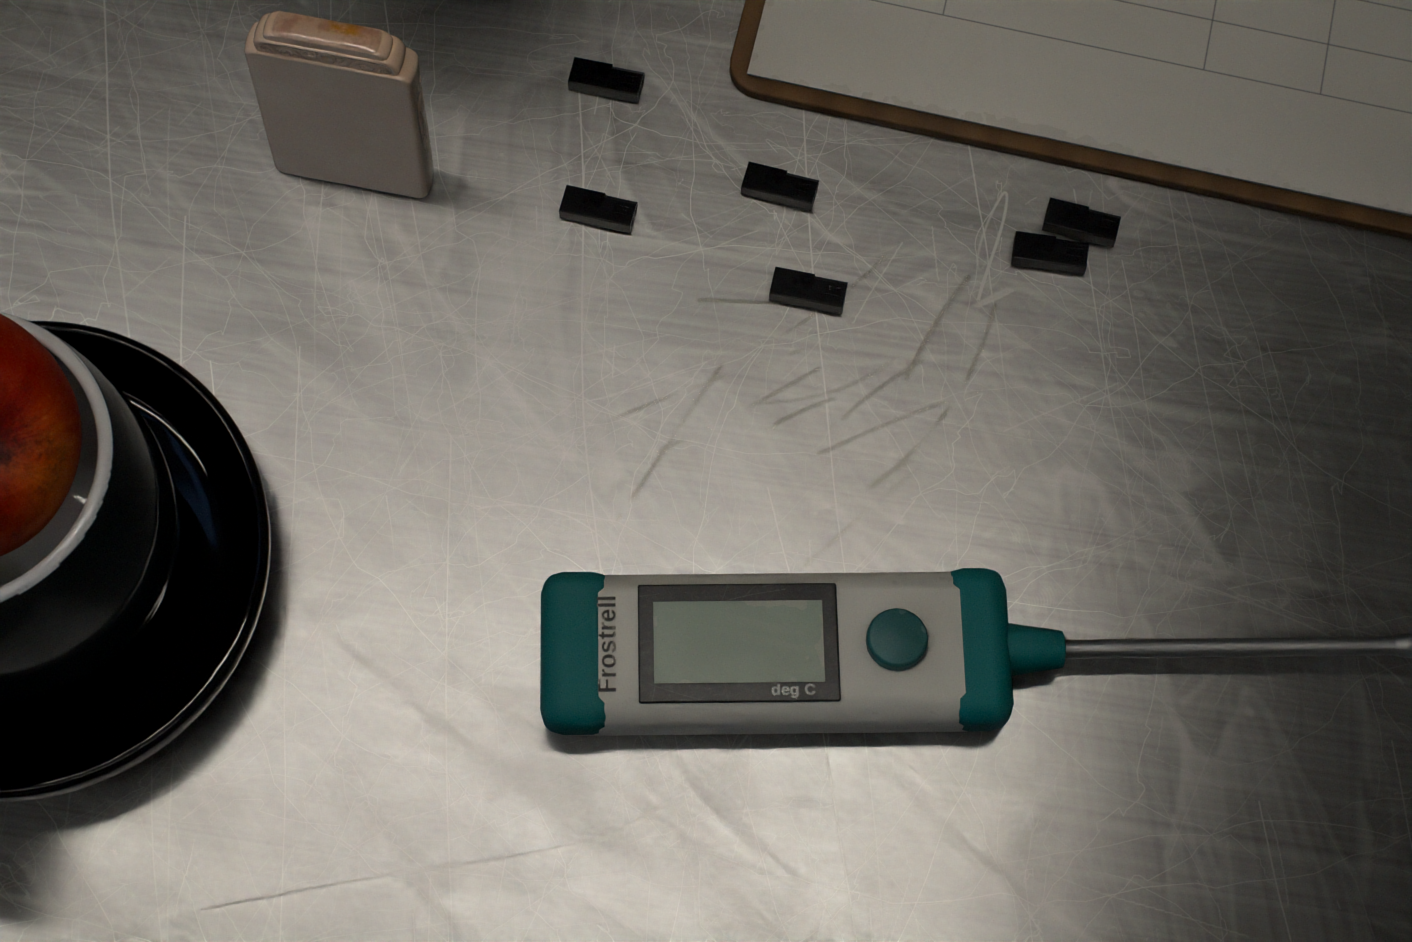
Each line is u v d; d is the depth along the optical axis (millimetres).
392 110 640
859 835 623
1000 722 619
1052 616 645
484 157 690
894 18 704
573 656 617
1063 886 619
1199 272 682
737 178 690
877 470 659
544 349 669
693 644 618
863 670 618
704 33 706
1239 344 675
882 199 688
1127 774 630
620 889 617
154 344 667
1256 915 618
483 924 613
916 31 702
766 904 616
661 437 661
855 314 675
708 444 660
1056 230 683
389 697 633
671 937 613
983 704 615
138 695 622
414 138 652
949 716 617
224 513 640
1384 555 654
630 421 662
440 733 630
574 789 626
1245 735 635
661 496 655
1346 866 623
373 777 625
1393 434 666
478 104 696
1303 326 677
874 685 617
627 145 693
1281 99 697
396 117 643
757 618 621
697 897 616
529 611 642
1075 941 615
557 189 687
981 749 632
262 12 705
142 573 586
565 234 682
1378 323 678
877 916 616
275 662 636
